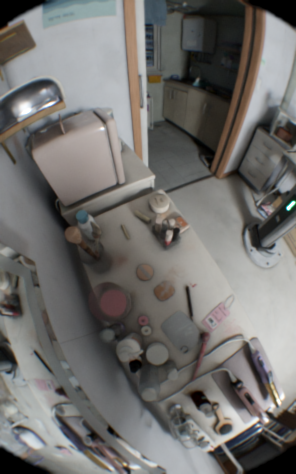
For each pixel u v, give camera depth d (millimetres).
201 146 2005
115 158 453
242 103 840
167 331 406
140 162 635
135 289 466
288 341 850
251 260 1241
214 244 1322
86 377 215
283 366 735
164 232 550
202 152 1931
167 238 463
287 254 1244
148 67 1410
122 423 164
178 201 1533
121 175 525
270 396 216
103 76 431
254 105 846
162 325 415
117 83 490
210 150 1913
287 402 458
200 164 1803
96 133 349
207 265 494
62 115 511
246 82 652
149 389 220
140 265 493
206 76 1422
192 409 273
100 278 482
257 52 332
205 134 1752
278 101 819
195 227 1400
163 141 2049
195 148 1973
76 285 477
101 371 282
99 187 521
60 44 194
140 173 602
